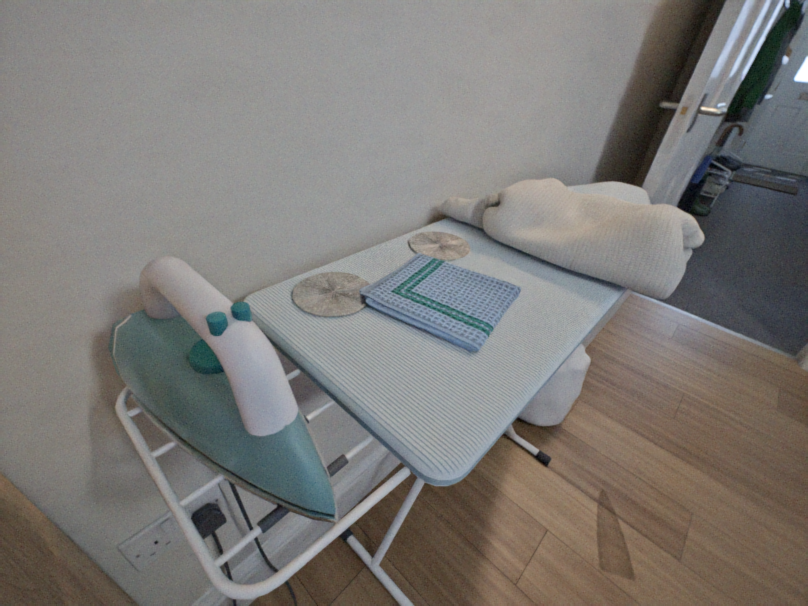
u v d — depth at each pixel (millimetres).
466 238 650
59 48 287
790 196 4335
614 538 1081
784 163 5368
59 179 320
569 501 1160
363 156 554
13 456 391
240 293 504
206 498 625
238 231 462
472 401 354
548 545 1051
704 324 2023
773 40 2990
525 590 959
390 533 939
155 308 318
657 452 1332
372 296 461
